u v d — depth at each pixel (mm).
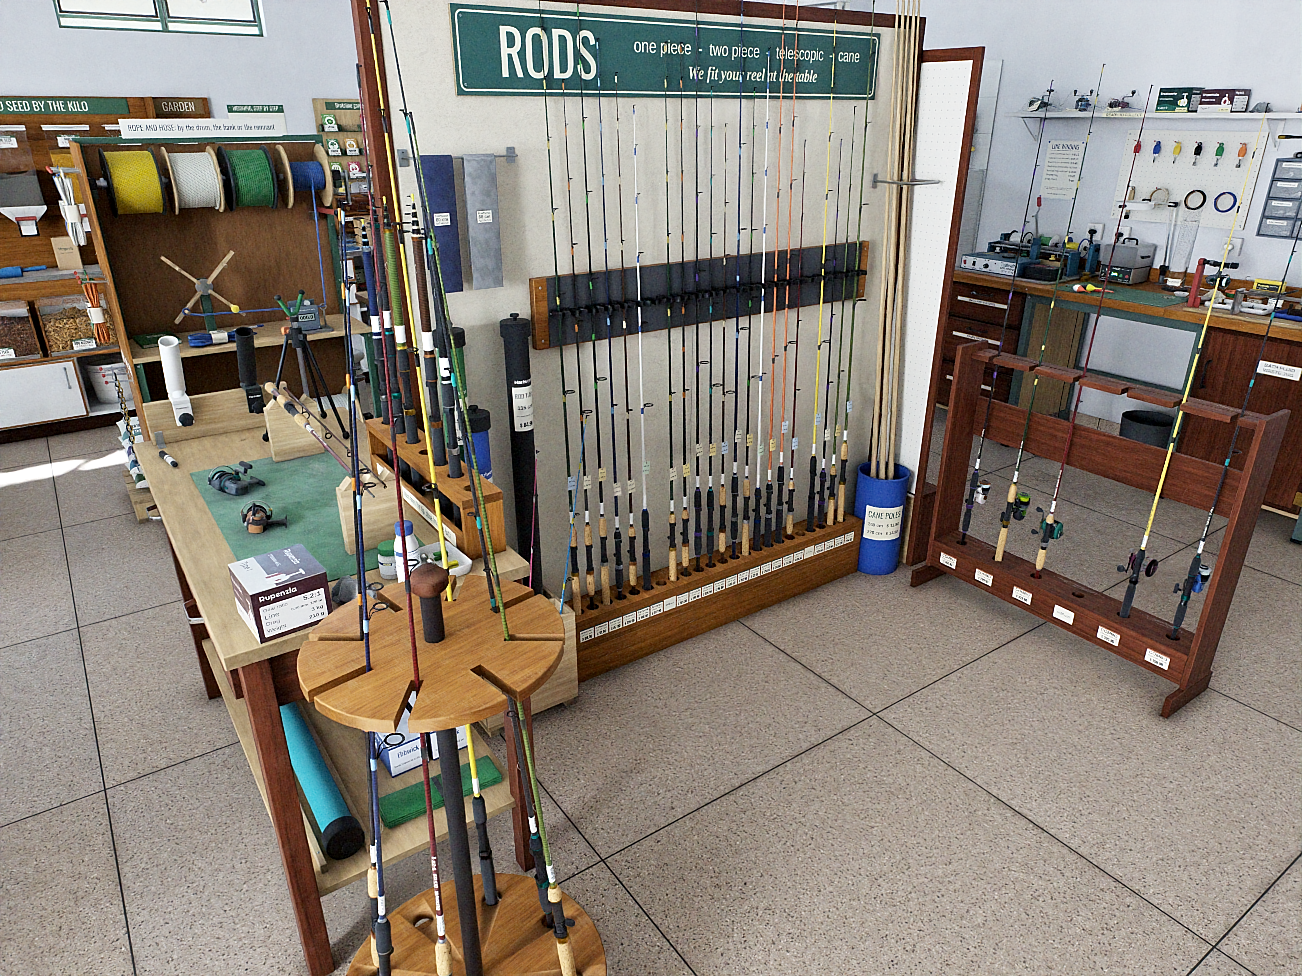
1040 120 4877
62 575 3494
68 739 2583
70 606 3276
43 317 4888
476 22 2089
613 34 2300
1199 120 4239
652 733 2611
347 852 1867
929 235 3126
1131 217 4590
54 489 4286
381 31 1987
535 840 1637
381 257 1955
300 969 1892
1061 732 2618
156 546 3727
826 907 2041
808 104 2769
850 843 2220
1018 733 2613
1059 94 4765
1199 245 4367
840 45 2750
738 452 3106
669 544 2961
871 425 3493
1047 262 4684
